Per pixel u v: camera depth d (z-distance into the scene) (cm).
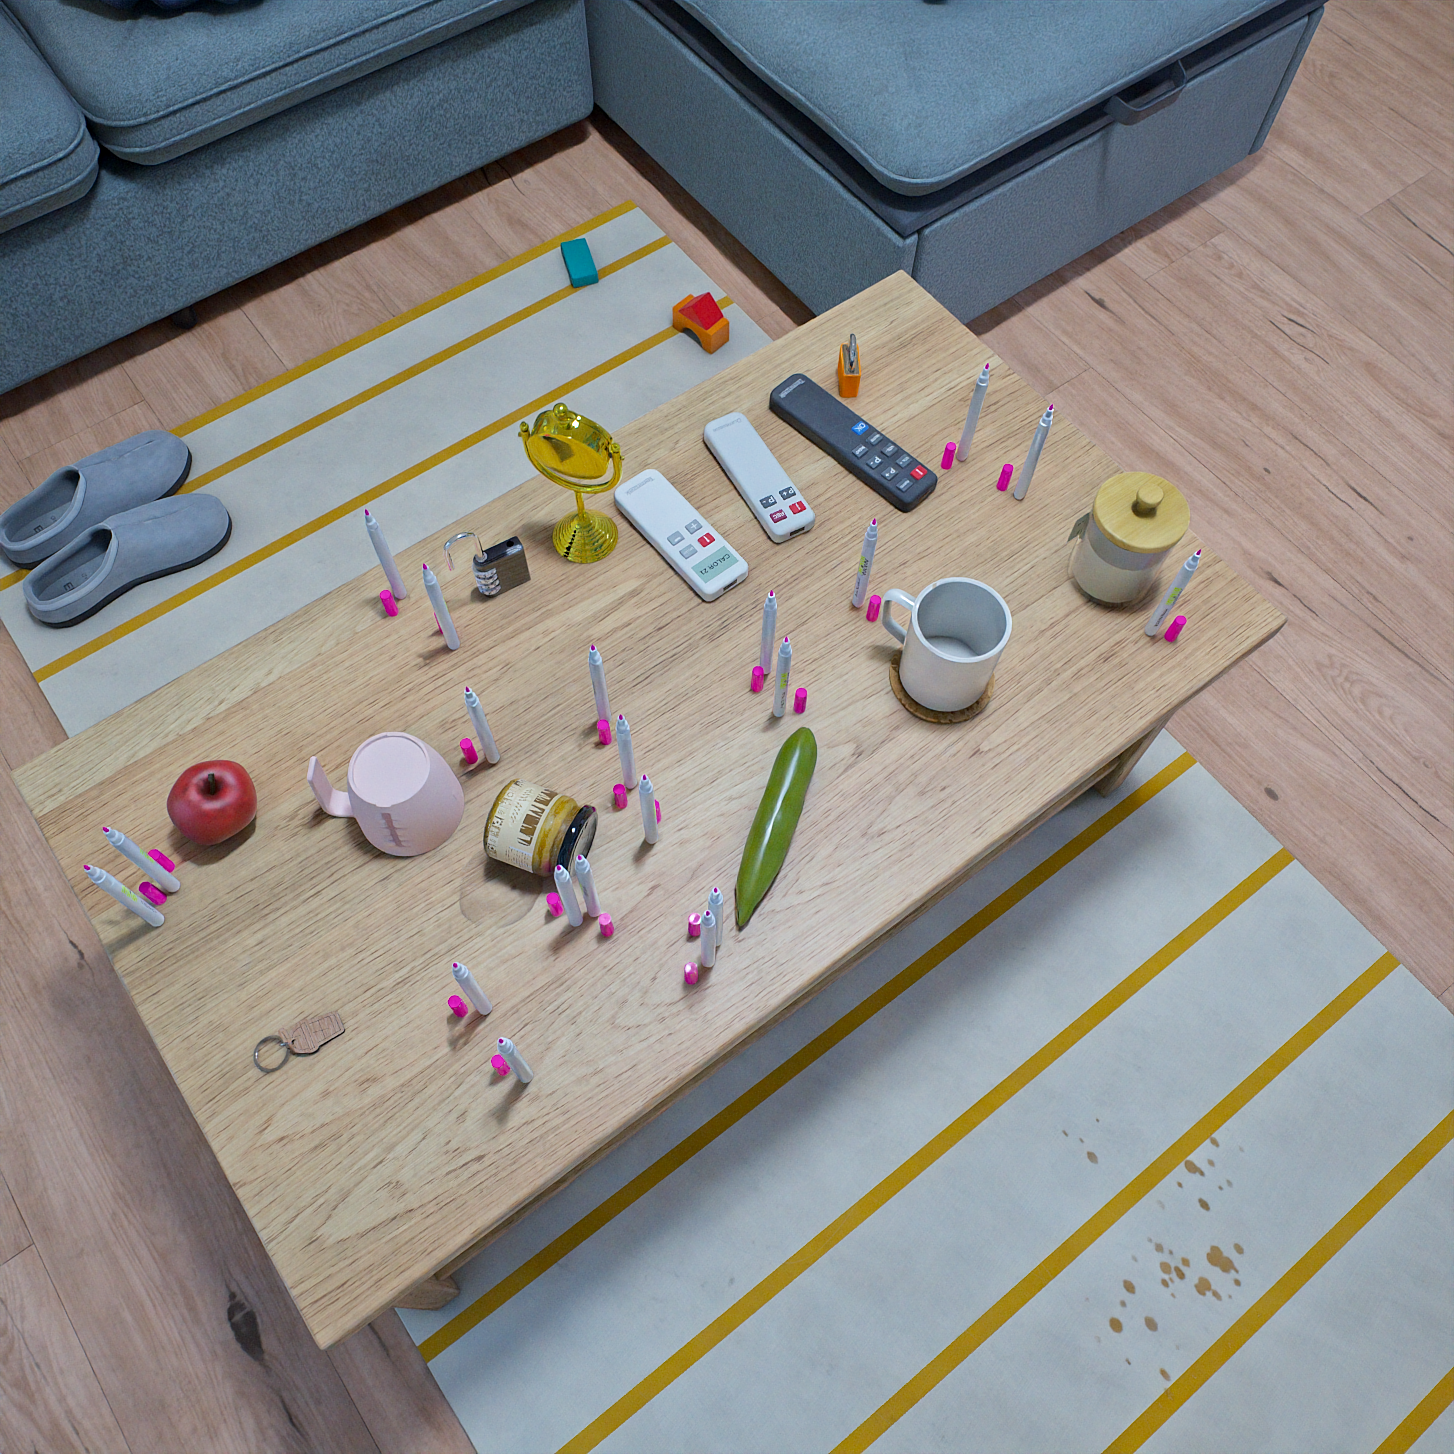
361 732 105.3
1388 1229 127.8
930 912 142.6
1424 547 167.4
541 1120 91.2
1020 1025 136.8
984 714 106.9
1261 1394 120.9
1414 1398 120.9
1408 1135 132.1
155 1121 131.5
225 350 180.2
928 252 155.4
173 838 100.8
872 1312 123.7
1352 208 196.9
